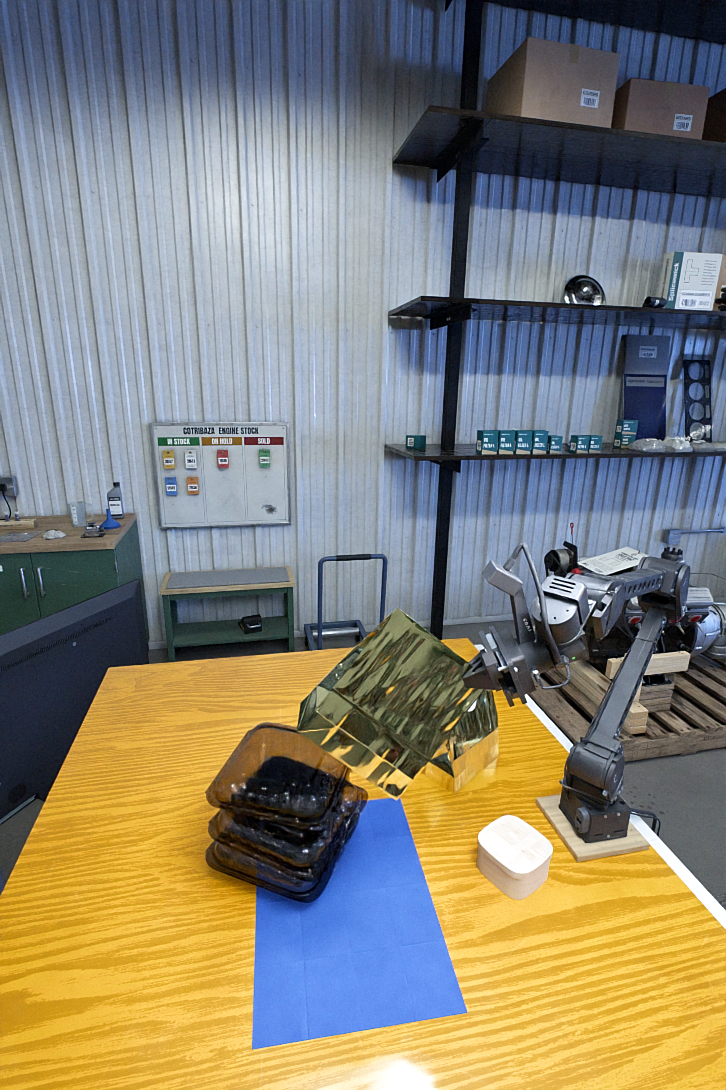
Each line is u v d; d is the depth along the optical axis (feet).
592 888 3.113
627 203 10.890
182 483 10.488
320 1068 2.273
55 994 2.533
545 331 11.219
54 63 8.403
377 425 11.102
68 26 8.282
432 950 2.756
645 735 8.784
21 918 2.890
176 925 2.865
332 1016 2.461
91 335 9.560
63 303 9.319
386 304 10.400
